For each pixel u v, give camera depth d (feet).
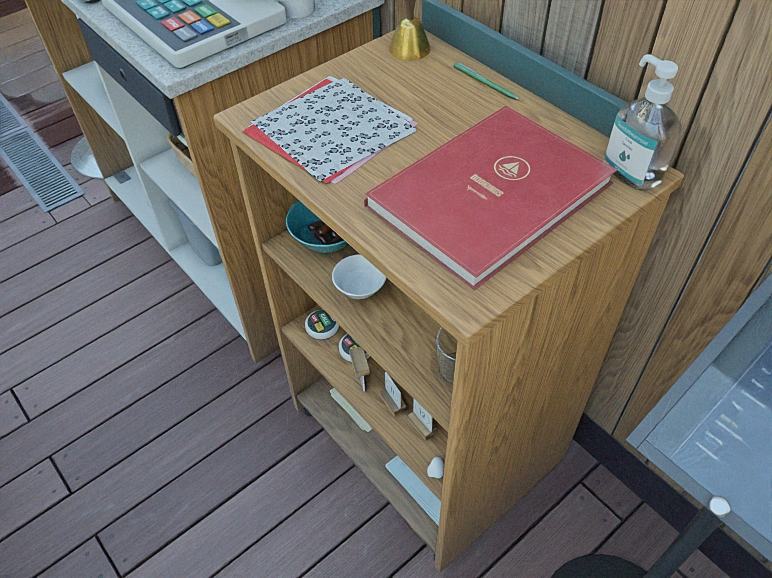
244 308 5.948
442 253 2.993
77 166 8.357
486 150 3.387
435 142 3.570
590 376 4.707
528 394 3.963
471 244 2.987
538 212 3.105
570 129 3.620
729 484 2.544
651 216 3.529
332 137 3.583
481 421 3.674
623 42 3.541
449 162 3.334
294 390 5.881
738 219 3.556
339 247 4.271
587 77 3.840
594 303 3.767
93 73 6.707
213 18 4.338
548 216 3.088
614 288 3.850
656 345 4.627
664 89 3.002
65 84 6.810
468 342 2.816
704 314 4.078
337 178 3.396
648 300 4.385
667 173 3.388
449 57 4.069
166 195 6.563
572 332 3.815
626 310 4.598
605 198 3.282
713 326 4.072
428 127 3.650
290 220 4.359
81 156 8.423
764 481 2.501
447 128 3.642
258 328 6.254
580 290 3.476
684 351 4.371
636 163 3.208
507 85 3.880
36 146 8.673
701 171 3.580
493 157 3.352
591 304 3.741
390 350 3.935
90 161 8.344
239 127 3.676
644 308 4.452
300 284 4.295
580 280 3.385
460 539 5.024
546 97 3.766
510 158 3.345
